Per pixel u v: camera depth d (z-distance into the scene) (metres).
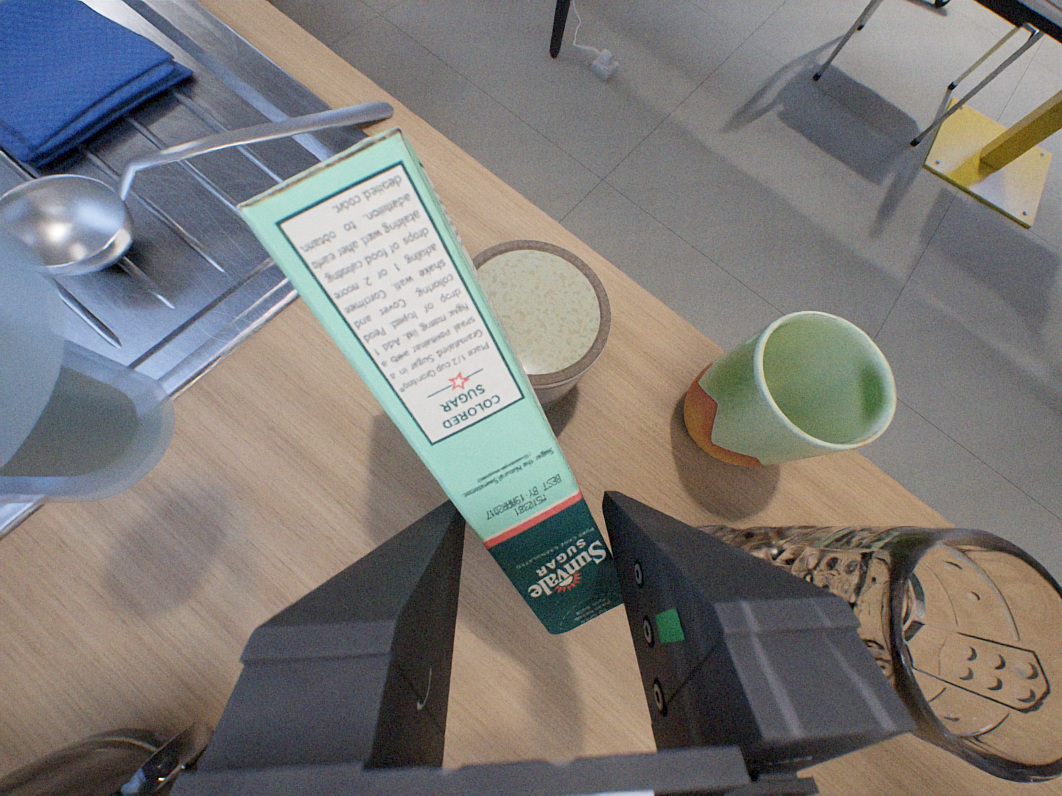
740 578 0.081
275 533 0.259
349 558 0.260
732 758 0.054
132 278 0.298
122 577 0.243
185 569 0.248
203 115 0.342
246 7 0.380
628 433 0.306
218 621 0.242
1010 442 1.412
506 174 1.480
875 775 0.261
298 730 0.059
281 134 0.316
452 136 1.500
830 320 0.226
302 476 0.270
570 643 0.261
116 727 0.223
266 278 0.304
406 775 0.053
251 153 0.337
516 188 1.468
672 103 1.685
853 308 1.496
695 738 0.082
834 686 0.063
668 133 1.634
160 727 0.225
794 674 0.065
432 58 1.597
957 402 1.433
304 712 0.061
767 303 1.456
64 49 0.335
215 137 0.297
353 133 0.349
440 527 0.120
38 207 0.284
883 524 0.310
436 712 0.098
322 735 0.059
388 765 0.064
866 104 1.831
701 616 0.077
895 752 0.266
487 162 1.485
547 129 1.564
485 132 1.524
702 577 0.082
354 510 0.268
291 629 0.068
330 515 0.266
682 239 1.492
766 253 1.520
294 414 0.281
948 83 1.946
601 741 0.248
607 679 0.258
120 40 0.340
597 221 1.469
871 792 0.258
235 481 0.265
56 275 0.293
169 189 0.322
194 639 0.238
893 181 1.711
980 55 2.042
